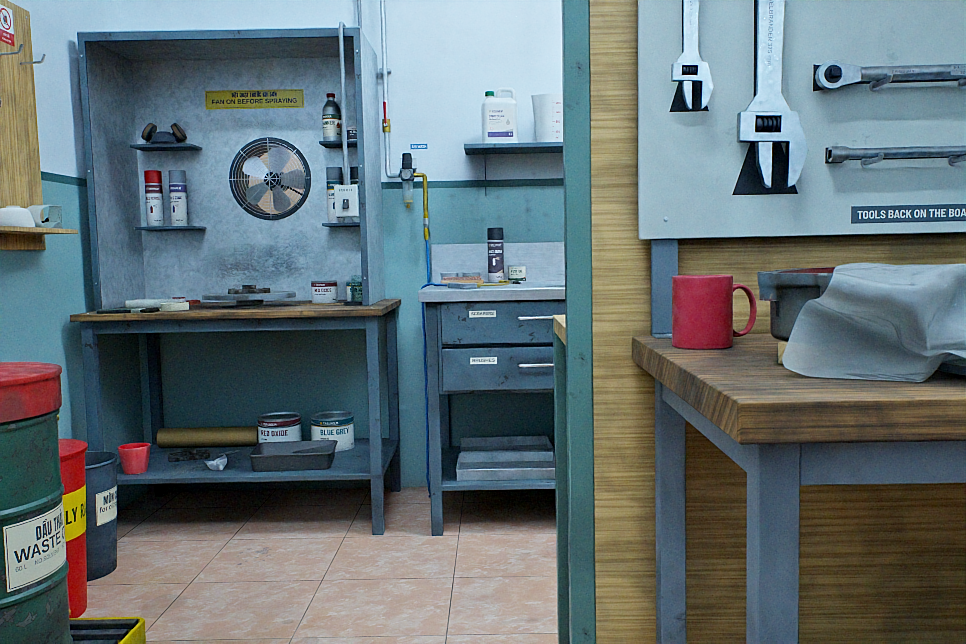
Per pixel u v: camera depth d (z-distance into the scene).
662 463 1.322
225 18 3.550
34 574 1.902
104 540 2.741
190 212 3.608
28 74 2.812
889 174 1.332
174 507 3.492
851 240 1.373
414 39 3.553
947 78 1.298
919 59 1.317
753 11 1.312
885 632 1.428
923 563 1.418
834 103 1.323
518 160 3.593
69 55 3.125
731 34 1.315
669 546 1.334
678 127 1.328
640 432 1.401
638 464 1.406
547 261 3.613
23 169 2.768
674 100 1.324
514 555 2.857
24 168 2.774
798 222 1.339
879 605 1.424
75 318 2.997
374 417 3.052
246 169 3.622
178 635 2.311
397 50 3.558
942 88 1.321
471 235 3.621
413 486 3.716
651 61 1.319
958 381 0.863
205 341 3.666
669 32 1.315
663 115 1.326
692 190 1.336
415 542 3.005
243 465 3.237
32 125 2.828
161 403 3.641
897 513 1.411
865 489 1.407
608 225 1.373
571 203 1.368
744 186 1.335
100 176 3.247
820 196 1.335
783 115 1.290
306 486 3.718
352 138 3.465
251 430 3.539
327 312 2.991
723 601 1.425
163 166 3.592
